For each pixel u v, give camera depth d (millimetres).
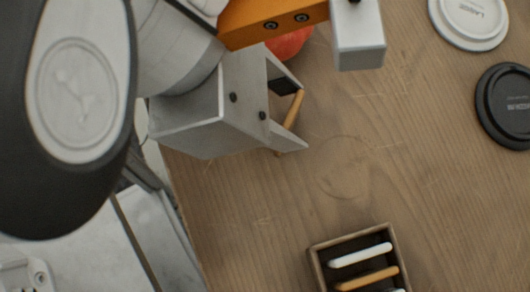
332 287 456
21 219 155
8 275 486
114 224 566
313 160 496
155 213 1275
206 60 292
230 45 301
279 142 412
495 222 487
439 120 509
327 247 472
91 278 552
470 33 513
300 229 481
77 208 171
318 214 485
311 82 514
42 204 157
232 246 476
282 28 283
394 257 445
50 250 557
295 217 484
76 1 167
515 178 497
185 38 259
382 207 488
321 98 510
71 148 162
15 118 142
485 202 491
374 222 484
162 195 1297
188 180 489
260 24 279
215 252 475
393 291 410
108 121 177
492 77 504
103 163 173
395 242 441
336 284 432
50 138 155
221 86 297
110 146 177
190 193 486
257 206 485
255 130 323
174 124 305
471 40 517
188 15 245
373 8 249
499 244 482
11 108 141
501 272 476
